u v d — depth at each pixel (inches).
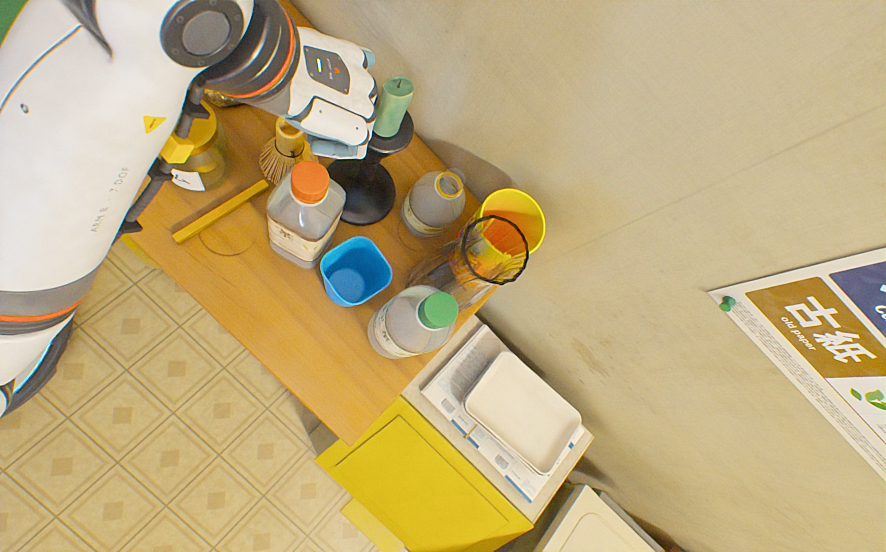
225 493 48.59
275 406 51.56
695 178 17.10
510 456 35.33
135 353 48.41
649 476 39.86
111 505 45.47
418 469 35.40
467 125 23.57
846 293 16.24
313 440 45.87
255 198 23.59
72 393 46.15
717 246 18.56
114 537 45.09
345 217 24.57
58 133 8.56
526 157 22.32
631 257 22.32
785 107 13.56
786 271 17.29
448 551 37.30
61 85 8.29
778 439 24.57
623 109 17.09
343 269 24.15
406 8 20.75
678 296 22.05
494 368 34.97
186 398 49.08
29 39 8.33
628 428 35.94
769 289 18.26
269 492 49.84
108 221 10.50
